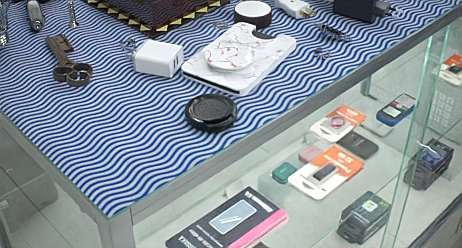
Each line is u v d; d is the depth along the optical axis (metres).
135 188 0.541
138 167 0.564
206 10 0.805
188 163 0.568
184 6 0.782
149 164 0.567
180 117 0.625
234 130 0.607
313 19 0.795
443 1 0.845
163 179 0.551
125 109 0.636
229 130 0.607
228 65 0.665
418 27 0.781
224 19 0.795
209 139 0.596
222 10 0.815
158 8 0.749
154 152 0.581
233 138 0.597
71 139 0.597
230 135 0.601
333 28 0.750
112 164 0.567
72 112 0.633
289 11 0.793
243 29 0.751
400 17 0.802
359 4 0.775
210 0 0.814
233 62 0.670
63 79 0.663
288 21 0.790
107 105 0.642
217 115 0.610
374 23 0.788
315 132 1.160
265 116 0.626
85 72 0.672
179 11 0.779
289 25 0.781
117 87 0.669
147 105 0.642
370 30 0.772
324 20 0.793
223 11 0.813
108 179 0.551
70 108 0.638
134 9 0.770
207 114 0.611
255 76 0.666
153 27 0.757
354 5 0.779
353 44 0.743
